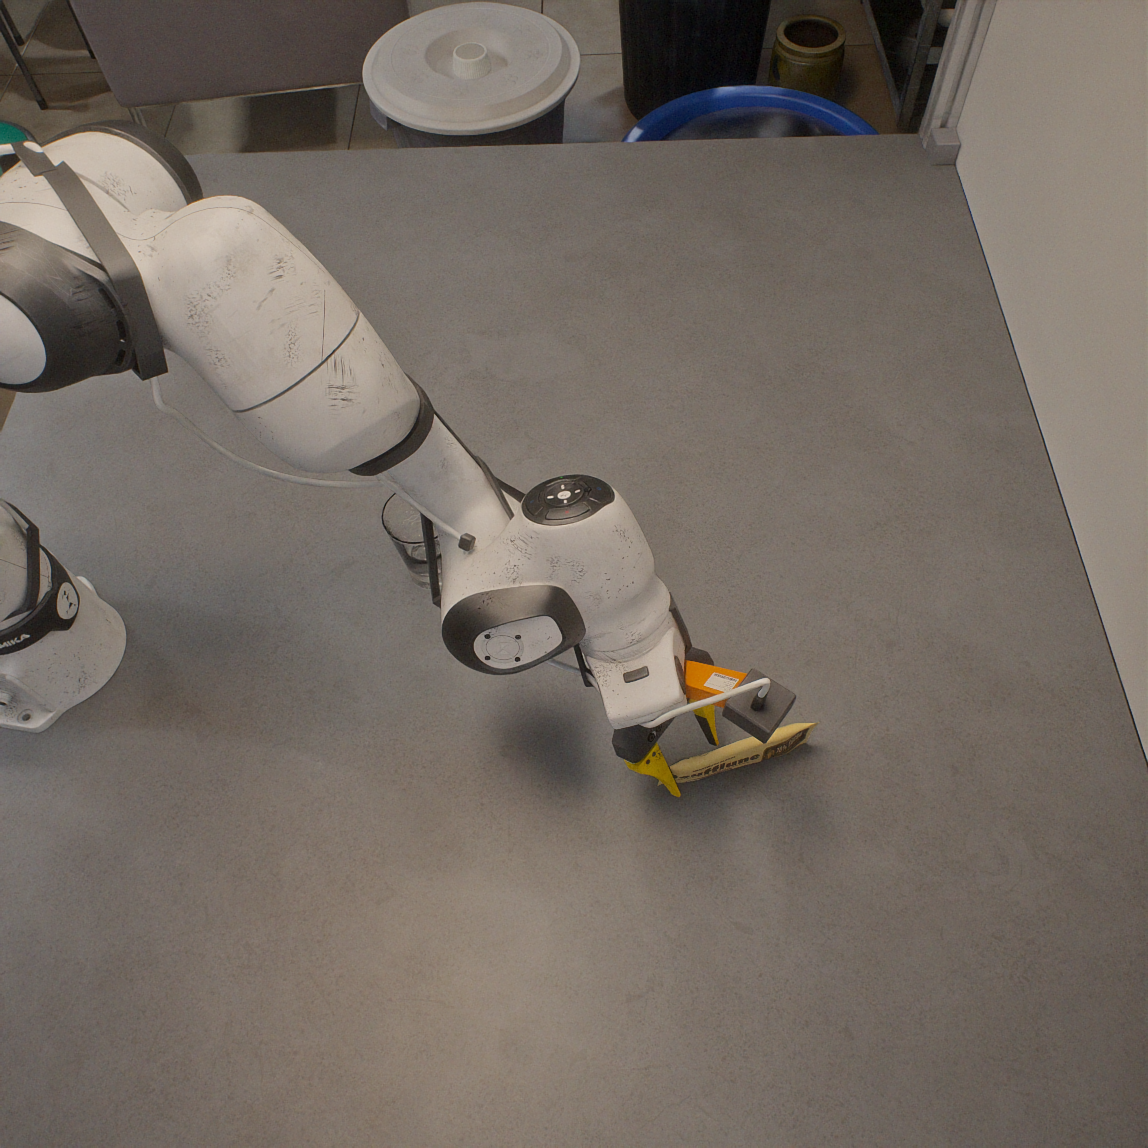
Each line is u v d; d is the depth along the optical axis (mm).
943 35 2294
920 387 1264
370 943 926
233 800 1004
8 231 559
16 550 925
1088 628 1076
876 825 970
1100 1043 863
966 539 1141
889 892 936
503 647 782
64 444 1258
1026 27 1242
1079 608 1089
